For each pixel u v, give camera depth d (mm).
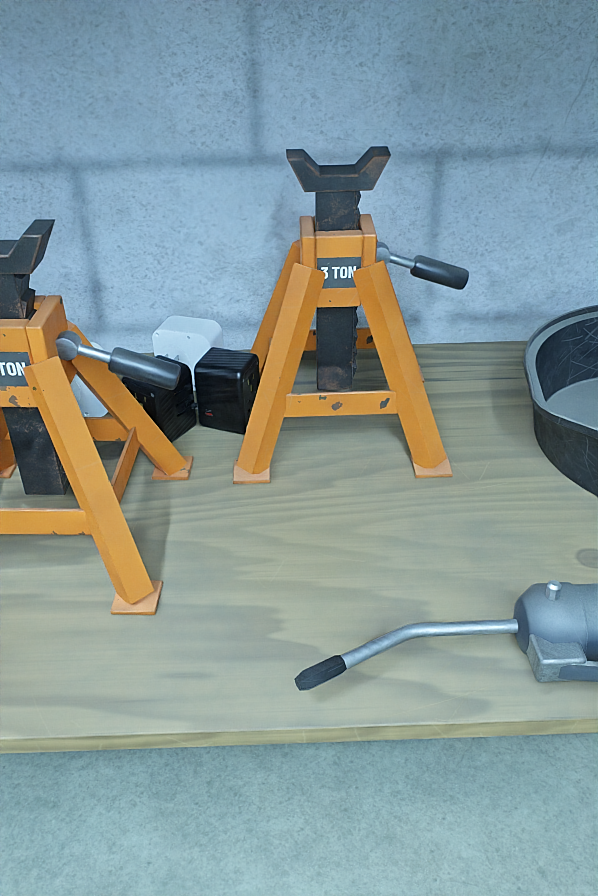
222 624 645
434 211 953
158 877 672
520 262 992
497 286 1010
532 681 593
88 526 652
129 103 877
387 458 820
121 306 1013
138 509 764
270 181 929
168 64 856
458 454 823
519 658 611
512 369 958
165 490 786
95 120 886
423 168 925
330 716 573
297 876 670
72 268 983
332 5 828
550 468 801
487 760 752
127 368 634
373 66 862
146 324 1028
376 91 876
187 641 632
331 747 767
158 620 650
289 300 752
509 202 949
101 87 867
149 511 761
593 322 896
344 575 686
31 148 902
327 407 787
